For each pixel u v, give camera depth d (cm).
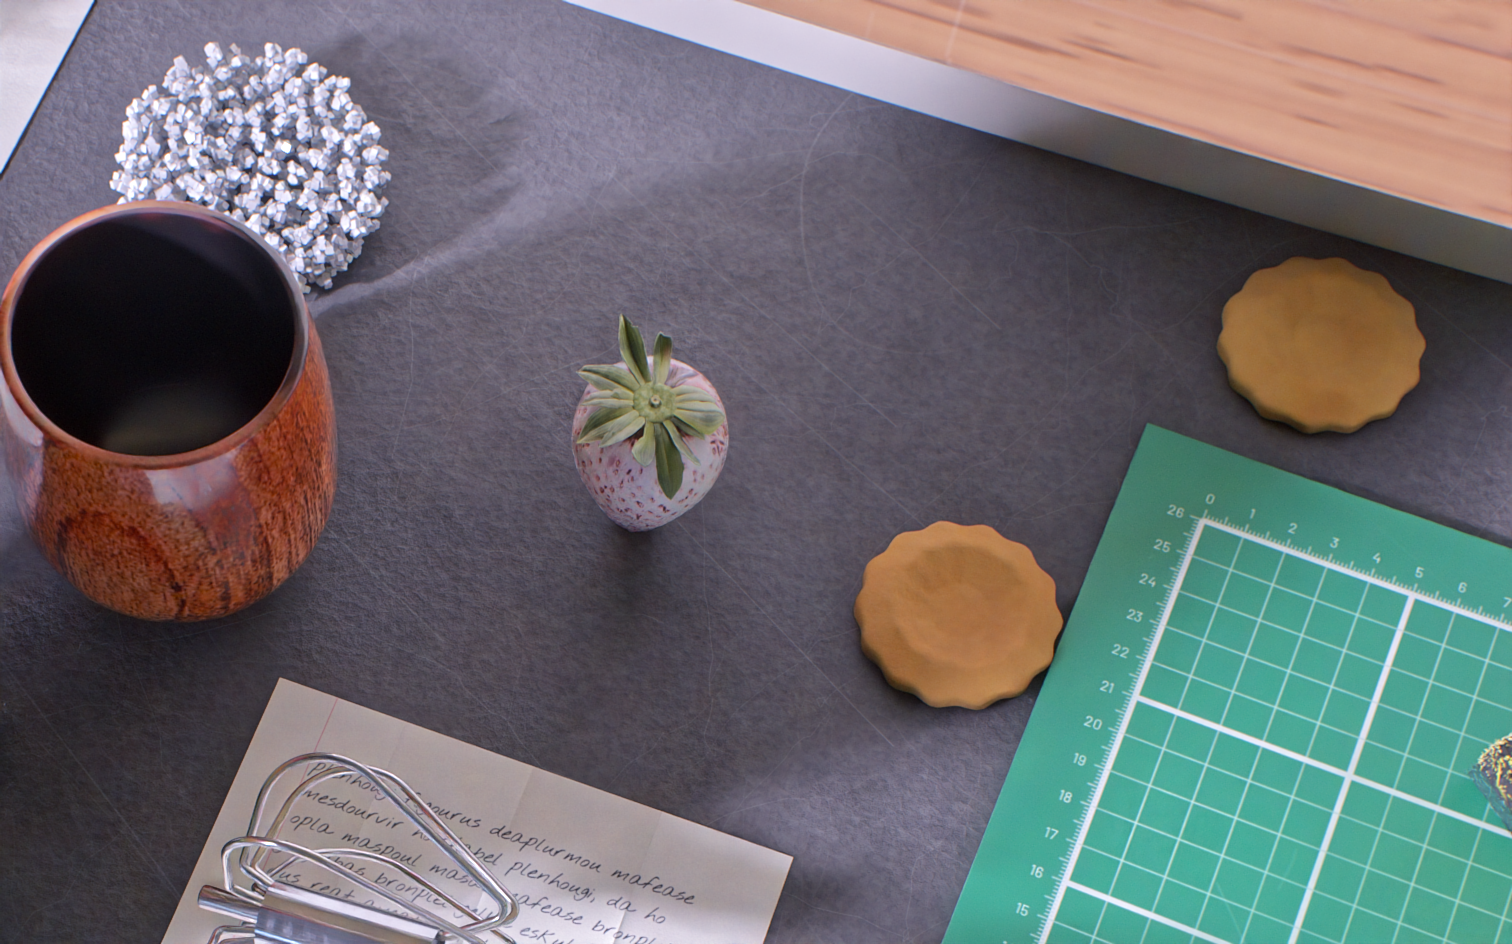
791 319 61.6
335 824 56.5
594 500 59.7
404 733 57.4
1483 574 58.9
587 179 63.0
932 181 63.1
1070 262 62.2
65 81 63.8
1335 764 57.1
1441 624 58.4
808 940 55.8
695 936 55.7
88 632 58.3
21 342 54.5
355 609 58.6
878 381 61.0
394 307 61.6
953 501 59.8
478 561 59.1
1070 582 59.1
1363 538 59.2
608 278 62.0
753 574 59.1
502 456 60.1
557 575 59.0
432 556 59.1
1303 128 18.7
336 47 64.3
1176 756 57.2
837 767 57.3
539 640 58.4
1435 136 18.3
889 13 19.1
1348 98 18.3
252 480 52.5
